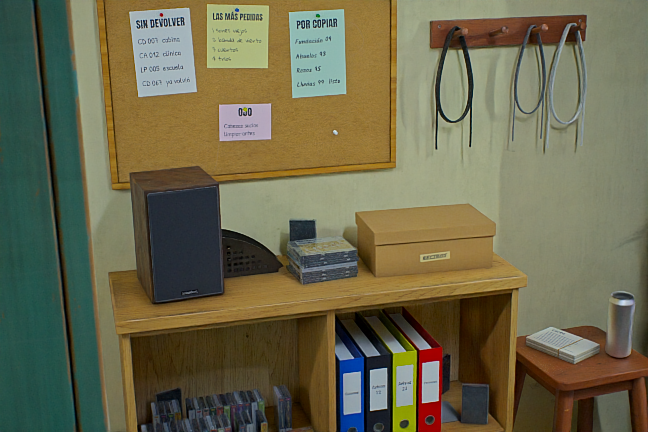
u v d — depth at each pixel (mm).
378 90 2388
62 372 533
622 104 2599
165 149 2286
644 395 2451
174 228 2076
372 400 2295
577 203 2647
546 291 2699
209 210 2095
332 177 2434
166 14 2200
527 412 2797
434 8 2383
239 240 2266
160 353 2432
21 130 492
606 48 2540
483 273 2288
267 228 2425
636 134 2637
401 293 2191
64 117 498
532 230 2633
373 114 2402
